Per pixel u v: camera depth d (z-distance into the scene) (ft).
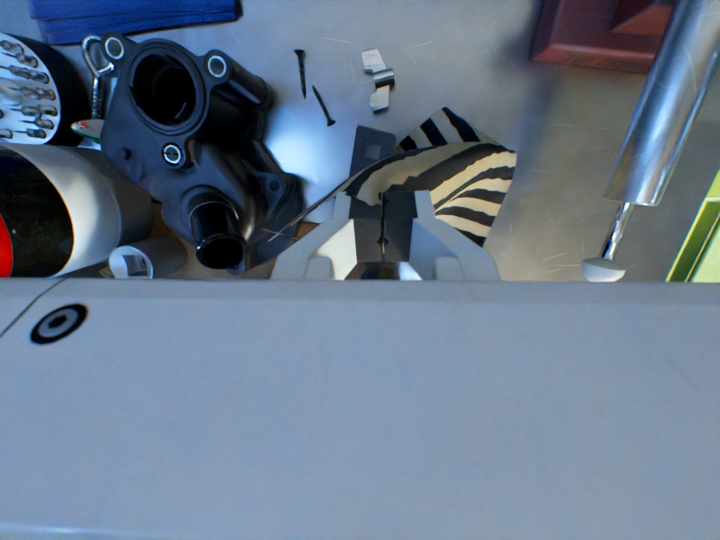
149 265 0.768
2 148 0.587
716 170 0.755
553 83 0.716
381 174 0.325
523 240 0.843
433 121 0.734
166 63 0.603
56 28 0.729
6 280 0.196
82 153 0.735
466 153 0.550
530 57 0.697
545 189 0.795
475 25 0.689
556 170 0.778
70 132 0.786
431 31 0.698
